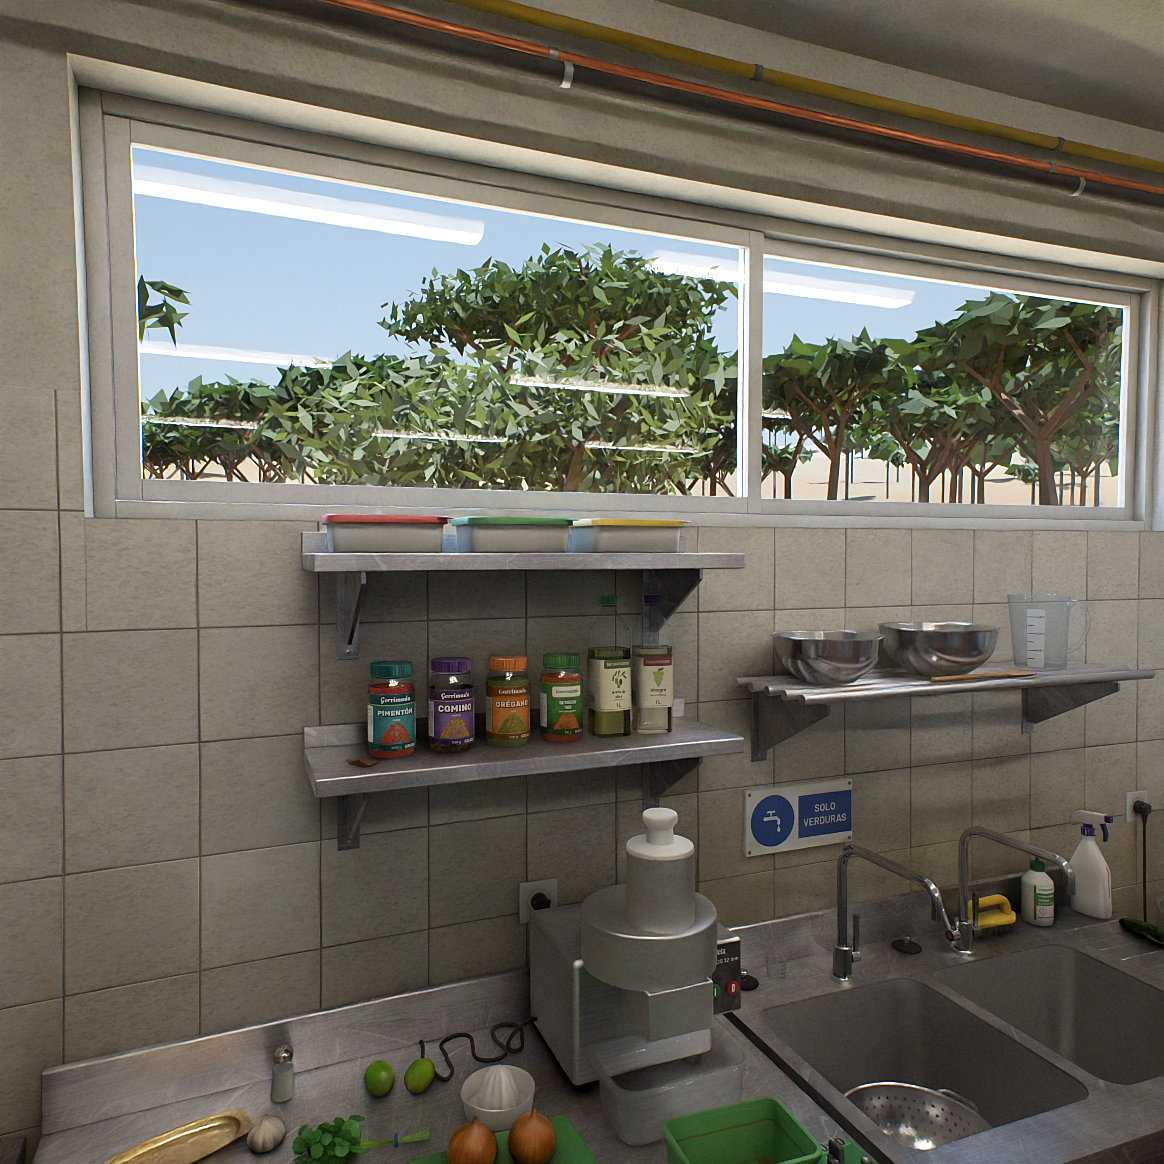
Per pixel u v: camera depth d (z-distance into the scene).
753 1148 1.337
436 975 1.699
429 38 1.459
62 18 1.422
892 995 1.905
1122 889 2.454
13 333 1.405
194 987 1.532
